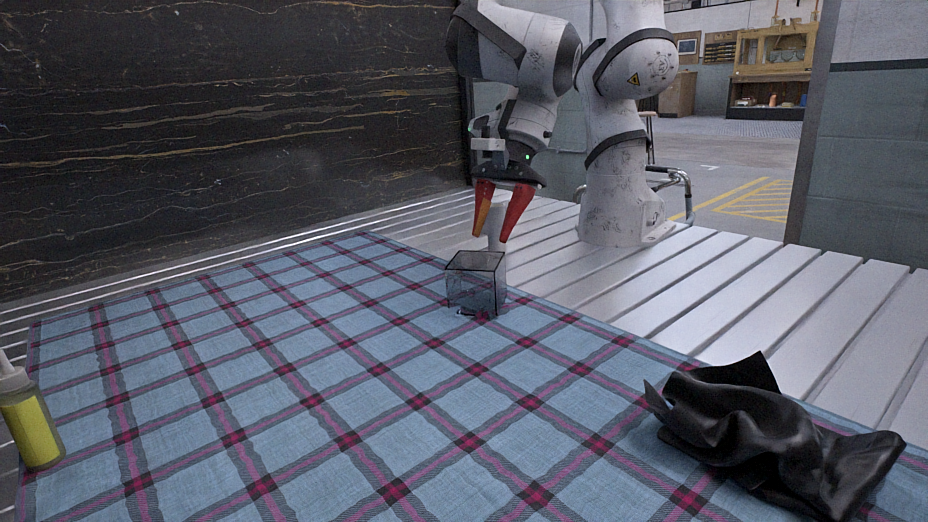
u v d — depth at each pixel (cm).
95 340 74.4
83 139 93.8
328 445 49.3
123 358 68.7
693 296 74.2
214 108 106.8
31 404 46.9
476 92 418.5
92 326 79.1
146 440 52.0
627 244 95.3
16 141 87.9
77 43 90.2
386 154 136.4
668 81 81.1
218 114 107.6
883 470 37.9
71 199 94.7
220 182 110.9
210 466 47.7
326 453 48.3
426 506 41.5
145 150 100.5
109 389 61.6
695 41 994.3
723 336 63.2
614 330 66.3
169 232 106.6
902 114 160.7
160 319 79.7
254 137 113.4
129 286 94.9
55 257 95.1
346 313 77.0
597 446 46.6
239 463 47.8
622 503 40.4
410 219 125.1
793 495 38.4
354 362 63.4
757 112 889.1
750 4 900.1
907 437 45.0
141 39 96.0
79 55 90.7
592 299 76.7
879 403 49.5
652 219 96.7
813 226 189.0
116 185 98.7
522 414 51.6
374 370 61.4
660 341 63.1
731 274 80.5
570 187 366.2
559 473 43.8
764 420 42.1
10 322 83.1
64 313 84.8
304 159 122.0
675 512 39.2
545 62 62.6
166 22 98.0
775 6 876.1
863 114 168.4
